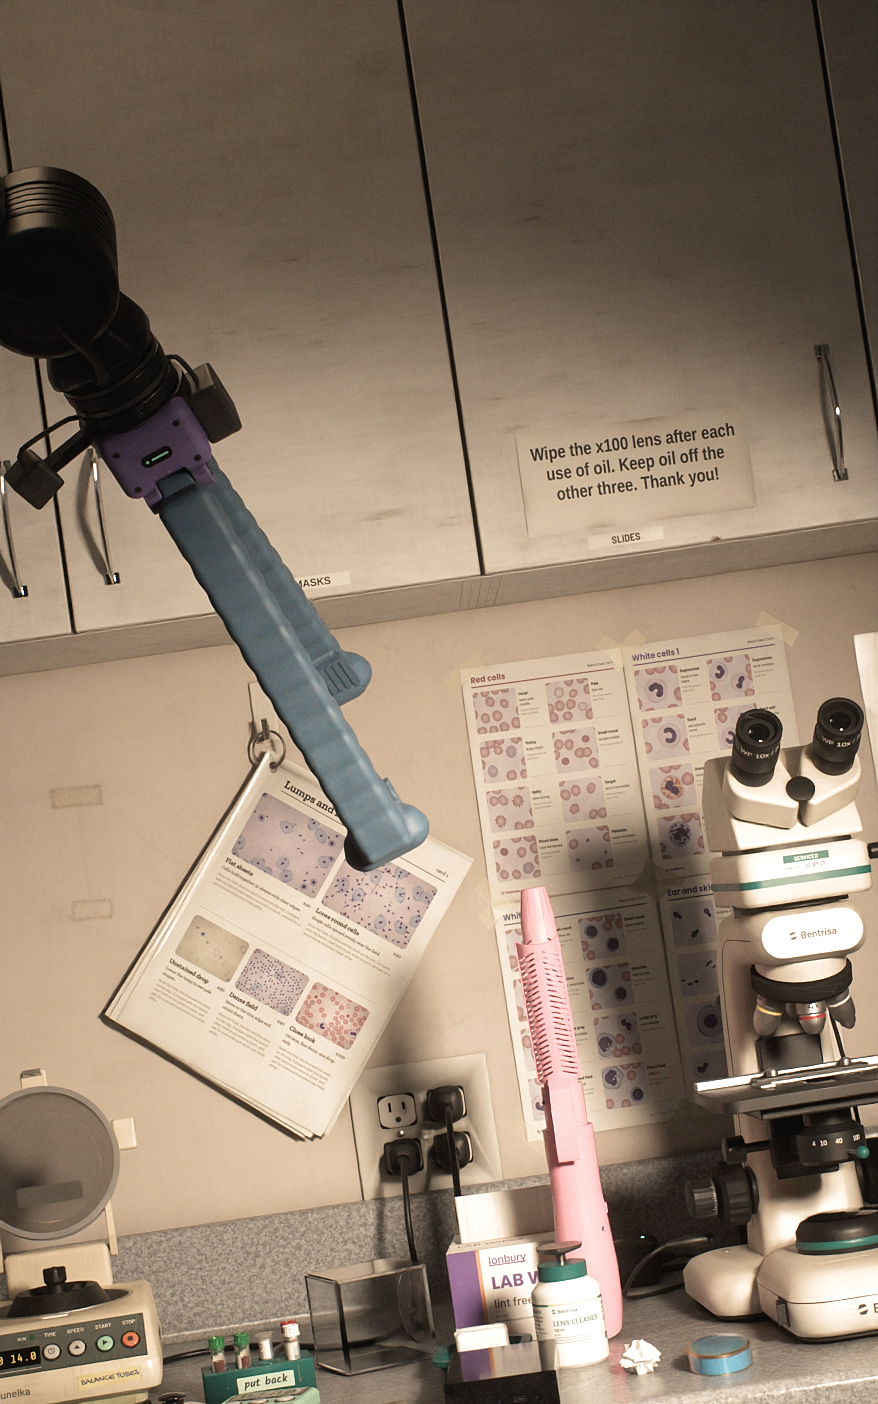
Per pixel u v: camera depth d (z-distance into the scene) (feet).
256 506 8.037
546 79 8.109
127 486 5.764
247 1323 8.901
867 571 9.119
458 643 9.092
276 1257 8.914
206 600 8.022
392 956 8.972
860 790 9.083
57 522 8.073
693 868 9.055
